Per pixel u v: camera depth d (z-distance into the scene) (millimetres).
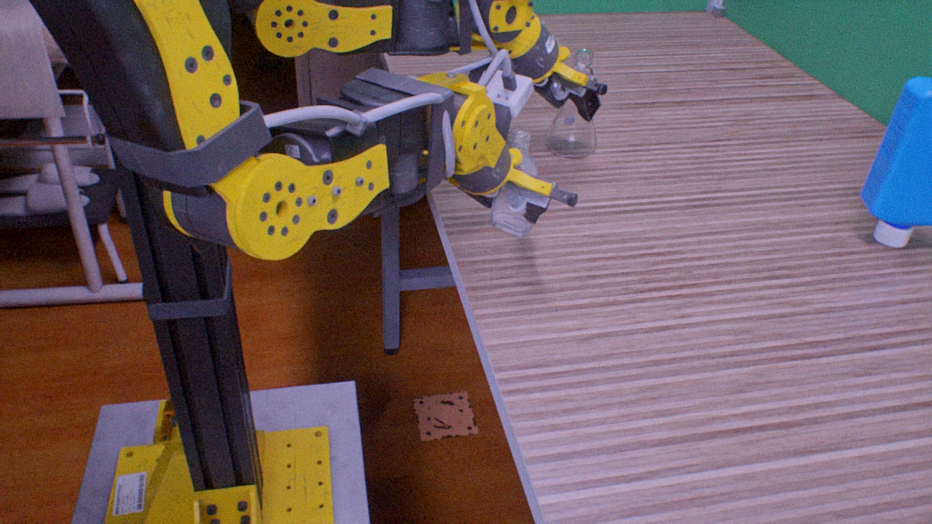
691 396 610
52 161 2089
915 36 985
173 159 380
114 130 394
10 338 1718
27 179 1886
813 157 963
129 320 1786
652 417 589
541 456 553
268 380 1648
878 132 1033
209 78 379
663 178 901
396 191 542
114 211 2160
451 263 768
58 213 1783
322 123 475
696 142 983
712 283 735
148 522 776
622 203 850
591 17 1379
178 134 376
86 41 353
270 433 914
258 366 1681
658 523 511
